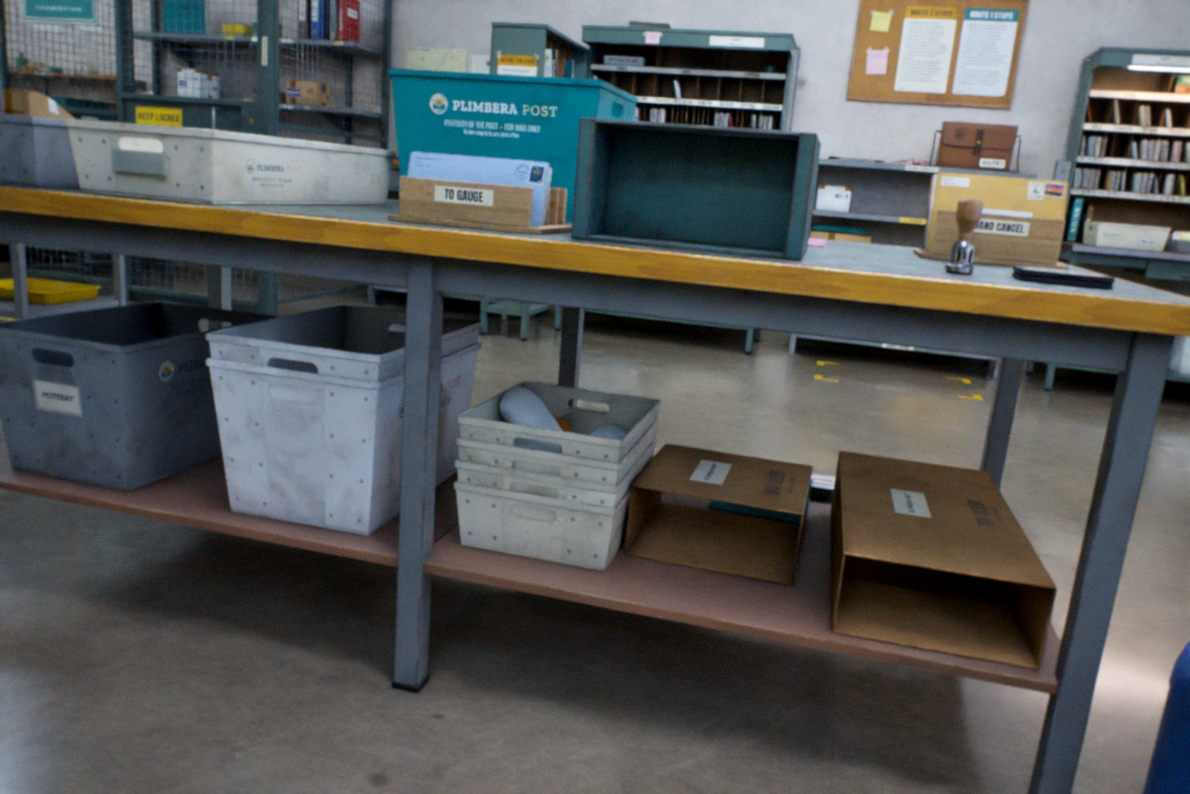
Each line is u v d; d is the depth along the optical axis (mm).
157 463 1813
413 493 1513
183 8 6103
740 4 5441
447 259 1425
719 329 5857
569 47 5317
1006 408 2074
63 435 1757
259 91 4861
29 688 1510
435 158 1508
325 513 1645
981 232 1665
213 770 1347
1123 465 1224
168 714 1472
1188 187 4896
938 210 1677
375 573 2043
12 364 1742
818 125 5464
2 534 2082
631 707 1601
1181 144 4877
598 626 1884
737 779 1427
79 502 1713
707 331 5879
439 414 1847
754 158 1415
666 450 1845
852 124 5414
